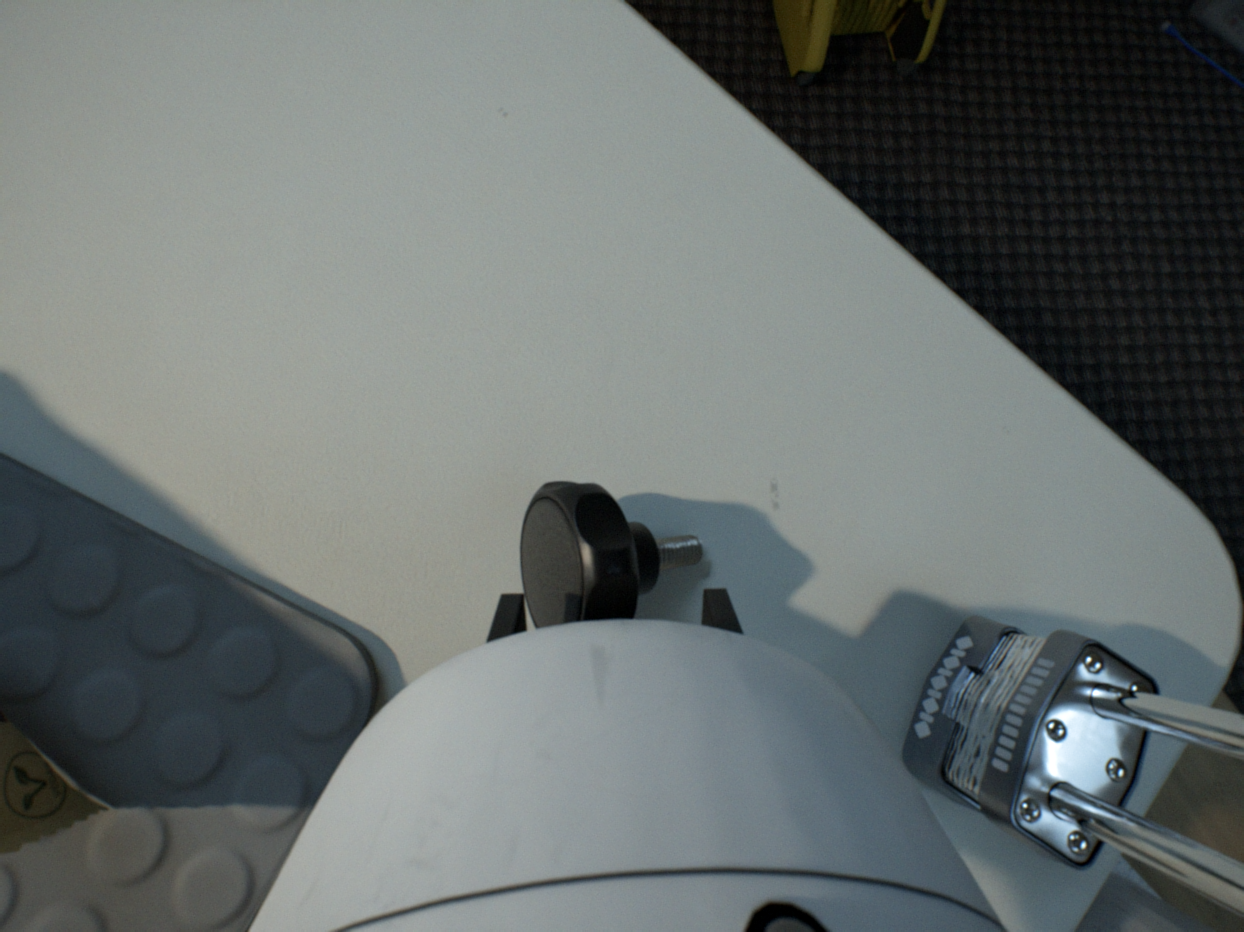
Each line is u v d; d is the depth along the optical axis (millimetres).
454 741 51
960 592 148
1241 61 1175
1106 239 1066
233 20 156
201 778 120
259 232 147
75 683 121
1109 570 153
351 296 146
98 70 150
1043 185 1073
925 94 1084
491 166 156
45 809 108
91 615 123
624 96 164
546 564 113
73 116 147
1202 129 1134
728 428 150
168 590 125
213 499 134
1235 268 1082
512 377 146
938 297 163
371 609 133
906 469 152
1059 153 1090
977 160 1069
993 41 1122
